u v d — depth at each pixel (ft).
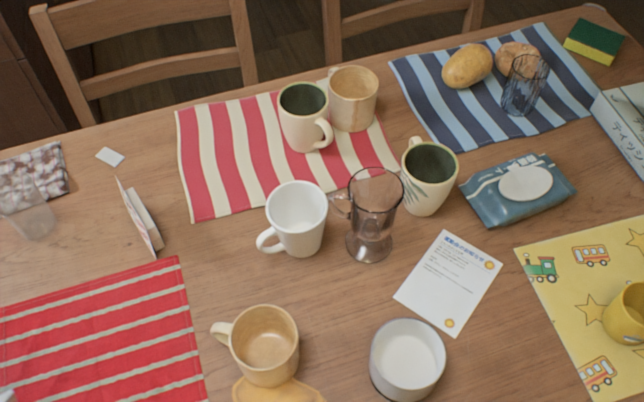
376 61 3.573
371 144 3.154
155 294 2.649
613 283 2.622
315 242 2.629
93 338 2.525
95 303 2.627
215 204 2.937
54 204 2.974
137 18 3.624
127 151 3.180
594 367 2.392
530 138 3.168
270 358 2.436
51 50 3.517
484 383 2.371
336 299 2.617
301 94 3.035
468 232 2.813
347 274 2.692
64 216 2.927
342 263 2.728
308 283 2.669
